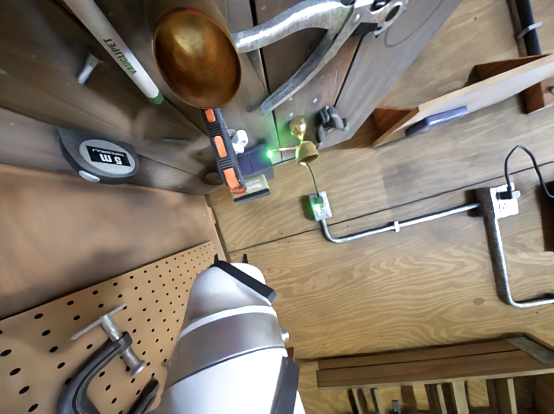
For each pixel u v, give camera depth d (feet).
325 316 2.076
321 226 1.935
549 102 1.288
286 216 2.005
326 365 2.034
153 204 1.216
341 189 1.834
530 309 1.607
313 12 0.384
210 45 0.306
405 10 0.470
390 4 0.424
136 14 0.336
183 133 0.759
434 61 1.506
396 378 1.658
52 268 0.638
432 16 0.542
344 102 0.918
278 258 2.099
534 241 1.527
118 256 0.884
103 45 0.339
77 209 0.771
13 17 0.287
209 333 0.237
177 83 0.297
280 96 0.682
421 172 1.653
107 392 0.640
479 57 1.432
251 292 0.361
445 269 1.724
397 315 1.892
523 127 1.434
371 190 1.773
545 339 1.611
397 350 1.946
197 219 1.716
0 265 0.526
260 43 0.413
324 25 0.422
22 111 0.447
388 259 1.830
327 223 1.916
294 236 2.016
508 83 1.032
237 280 0.375
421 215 1.704
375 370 1.798
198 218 1.739
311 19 0.396
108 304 0.733
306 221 1.963
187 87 0.317
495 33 1.385
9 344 0.470
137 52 0.402
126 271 0.901
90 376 0.562
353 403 2.163
